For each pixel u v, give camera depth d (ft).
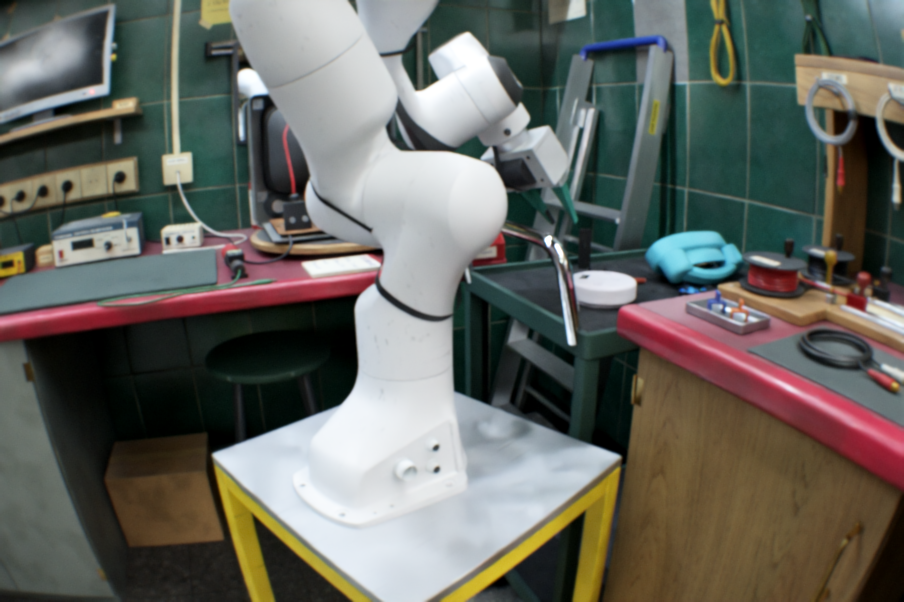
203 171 5.235
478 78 2.548
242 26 1.515
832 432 1.454
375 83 1.723
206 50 4.808
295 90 1.635
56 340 3.821
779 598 1.726
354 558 1.862
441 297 2.100
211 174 5.273
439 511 2.126
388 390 2.175
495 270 3.885
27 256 4.096
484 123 2.659
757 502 1.888
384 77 1.764
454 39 2.730
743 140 3.868
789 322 2.187
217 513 4.892
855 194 2.835
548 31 5.990
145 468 4.670
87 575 3.537
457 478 2.284
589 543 2.553
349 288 3.702
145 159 4.979
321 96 1.652
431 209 1.849
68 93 4.141
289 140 4.464
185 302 3.332
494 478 2.333
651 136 4.439
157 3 4.565
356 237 2.148
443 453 2.262
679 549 2.324
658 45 4.325
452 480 2.281
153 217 5.156
